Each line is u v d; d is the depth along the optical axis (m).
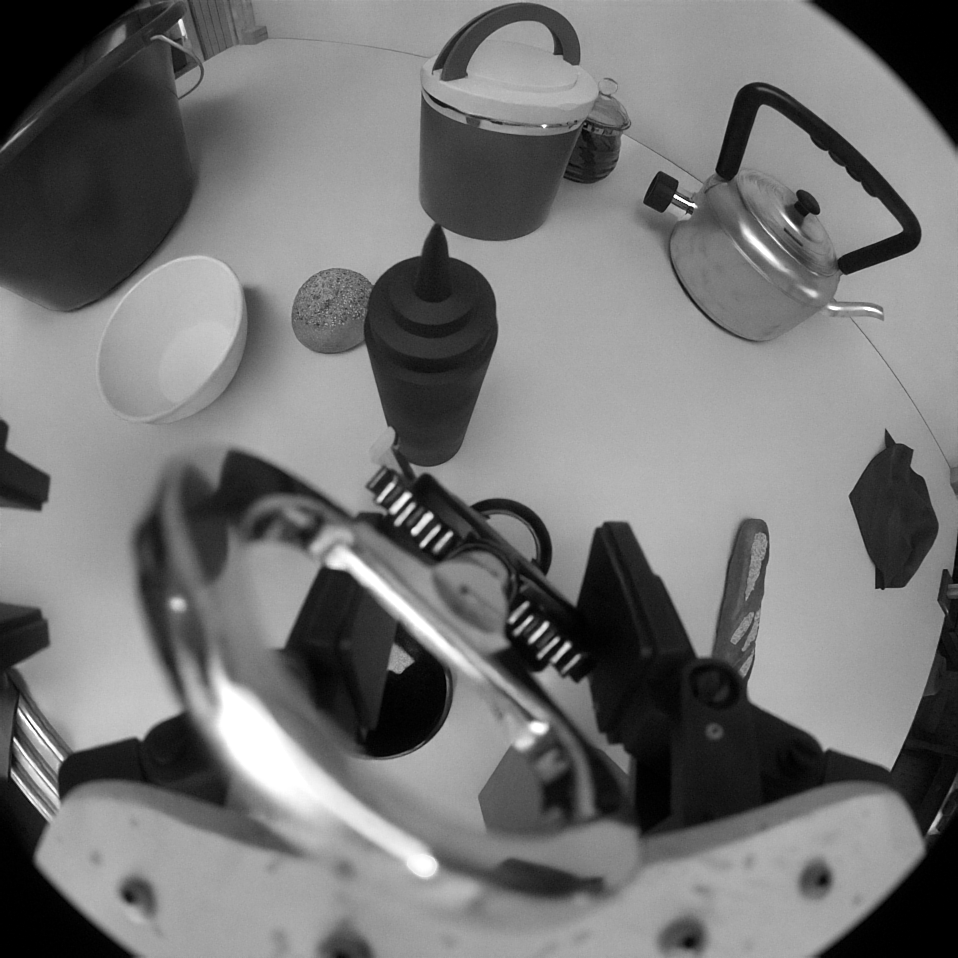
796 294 0.267
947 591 0.359
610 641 0.075
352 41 0.412
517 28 0.322
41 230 0.155
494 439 0.316
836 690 0.316
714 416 0.346
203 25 0.874
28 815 0.636
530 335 0.336
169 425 0.286
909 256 0.269
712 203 0.276
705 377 0.353
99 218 0.203
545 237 0.359
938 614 0.363
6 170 0.082
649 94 0.340
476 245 0.347
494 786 0.250
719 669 0.057
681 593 0.313
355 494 0.296
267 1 0.319
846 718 0.312
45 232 0.161
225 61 0.393
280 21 0.373
